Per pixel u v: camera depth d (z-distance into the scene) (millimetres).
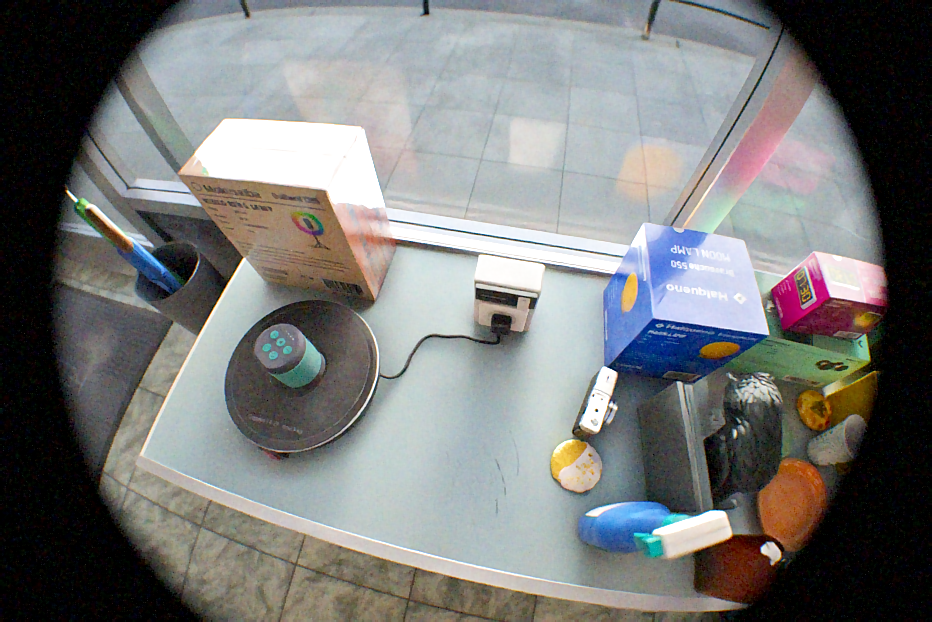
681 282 498
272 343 522
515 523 531
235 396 584
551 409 618
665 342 524
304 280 714
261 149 519
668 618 847
